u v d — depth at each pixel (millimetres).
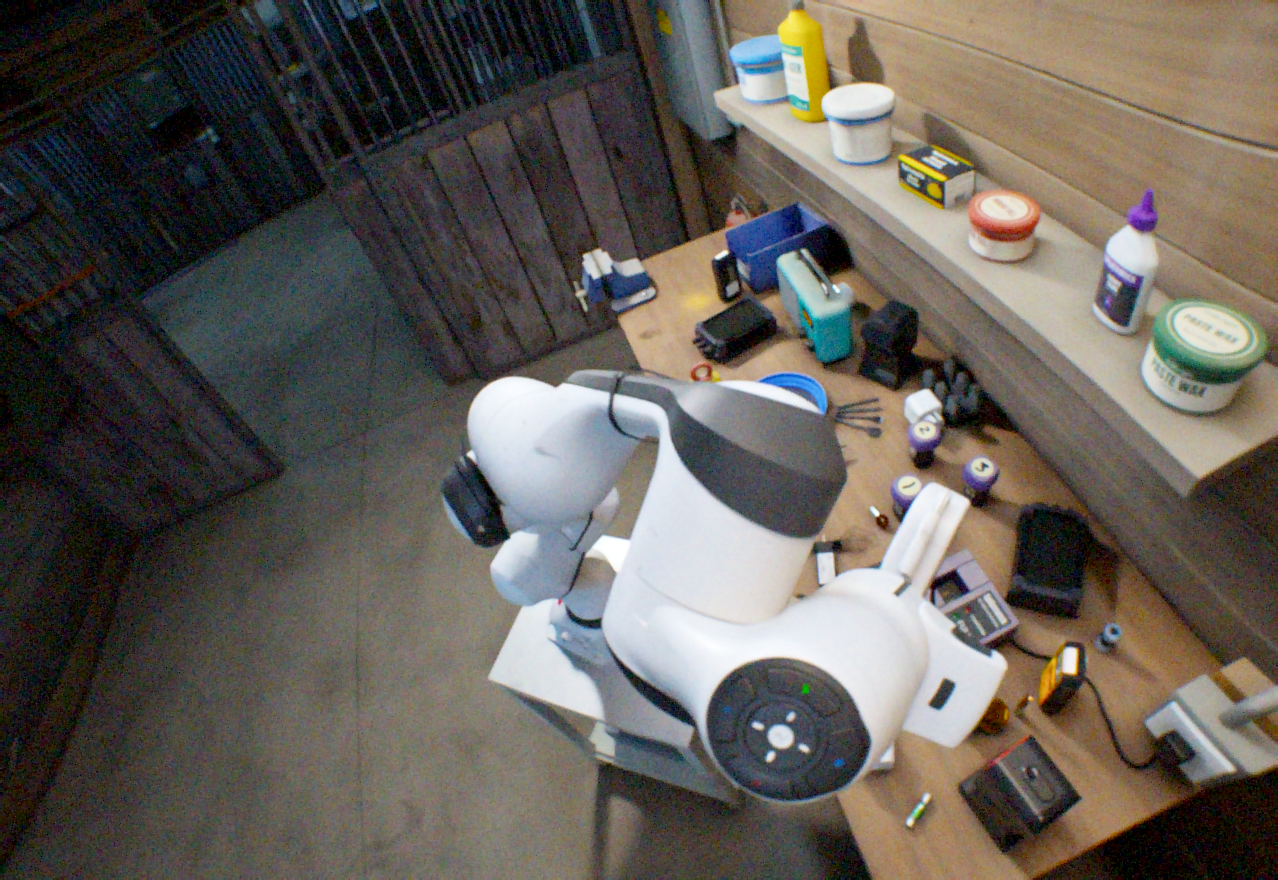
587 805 1665
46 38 1671
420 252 2620
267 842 1773
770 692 244
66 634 2468
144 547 3082
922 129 1030
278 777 1939
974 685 329
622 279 1690
